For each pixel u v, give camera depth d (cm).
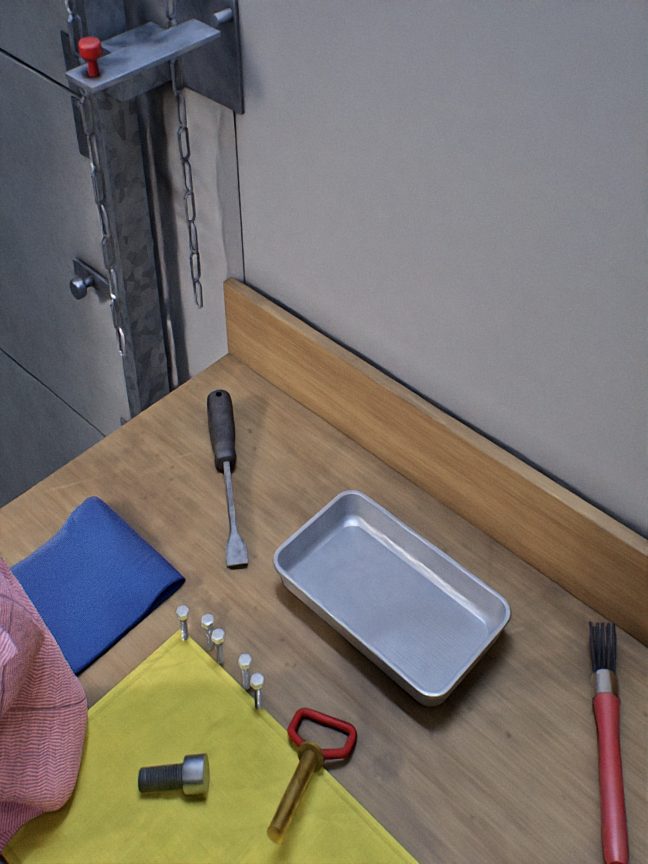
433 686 104.4
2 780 87.9
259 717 103.4
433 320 117.7
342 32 110.8
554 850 93.9
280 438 133.1
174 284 155.7
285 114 122.4
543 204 100.4
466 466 118.5
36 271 175.1
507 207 103.7
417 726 102.6
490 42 97.8
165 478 128.1
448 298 114.6
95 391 177.4
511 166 101.4
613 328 100.3
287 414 136.5
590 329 102.3
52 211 162.4
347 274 125.5
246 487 126.7
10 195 170.7
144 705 104.7
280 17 116.8
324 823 95.5
